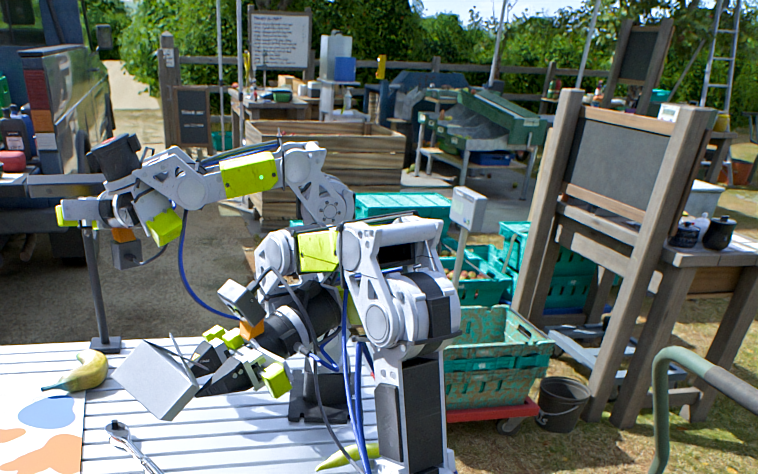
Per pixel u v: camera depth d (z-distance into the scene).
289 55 8.669
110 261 4.478
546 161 2.832
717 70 11.423
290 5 9.094
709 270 2.419
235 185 0.846
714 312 3.965
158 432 0.993
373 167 5.059
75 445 0.948
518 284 3.170
